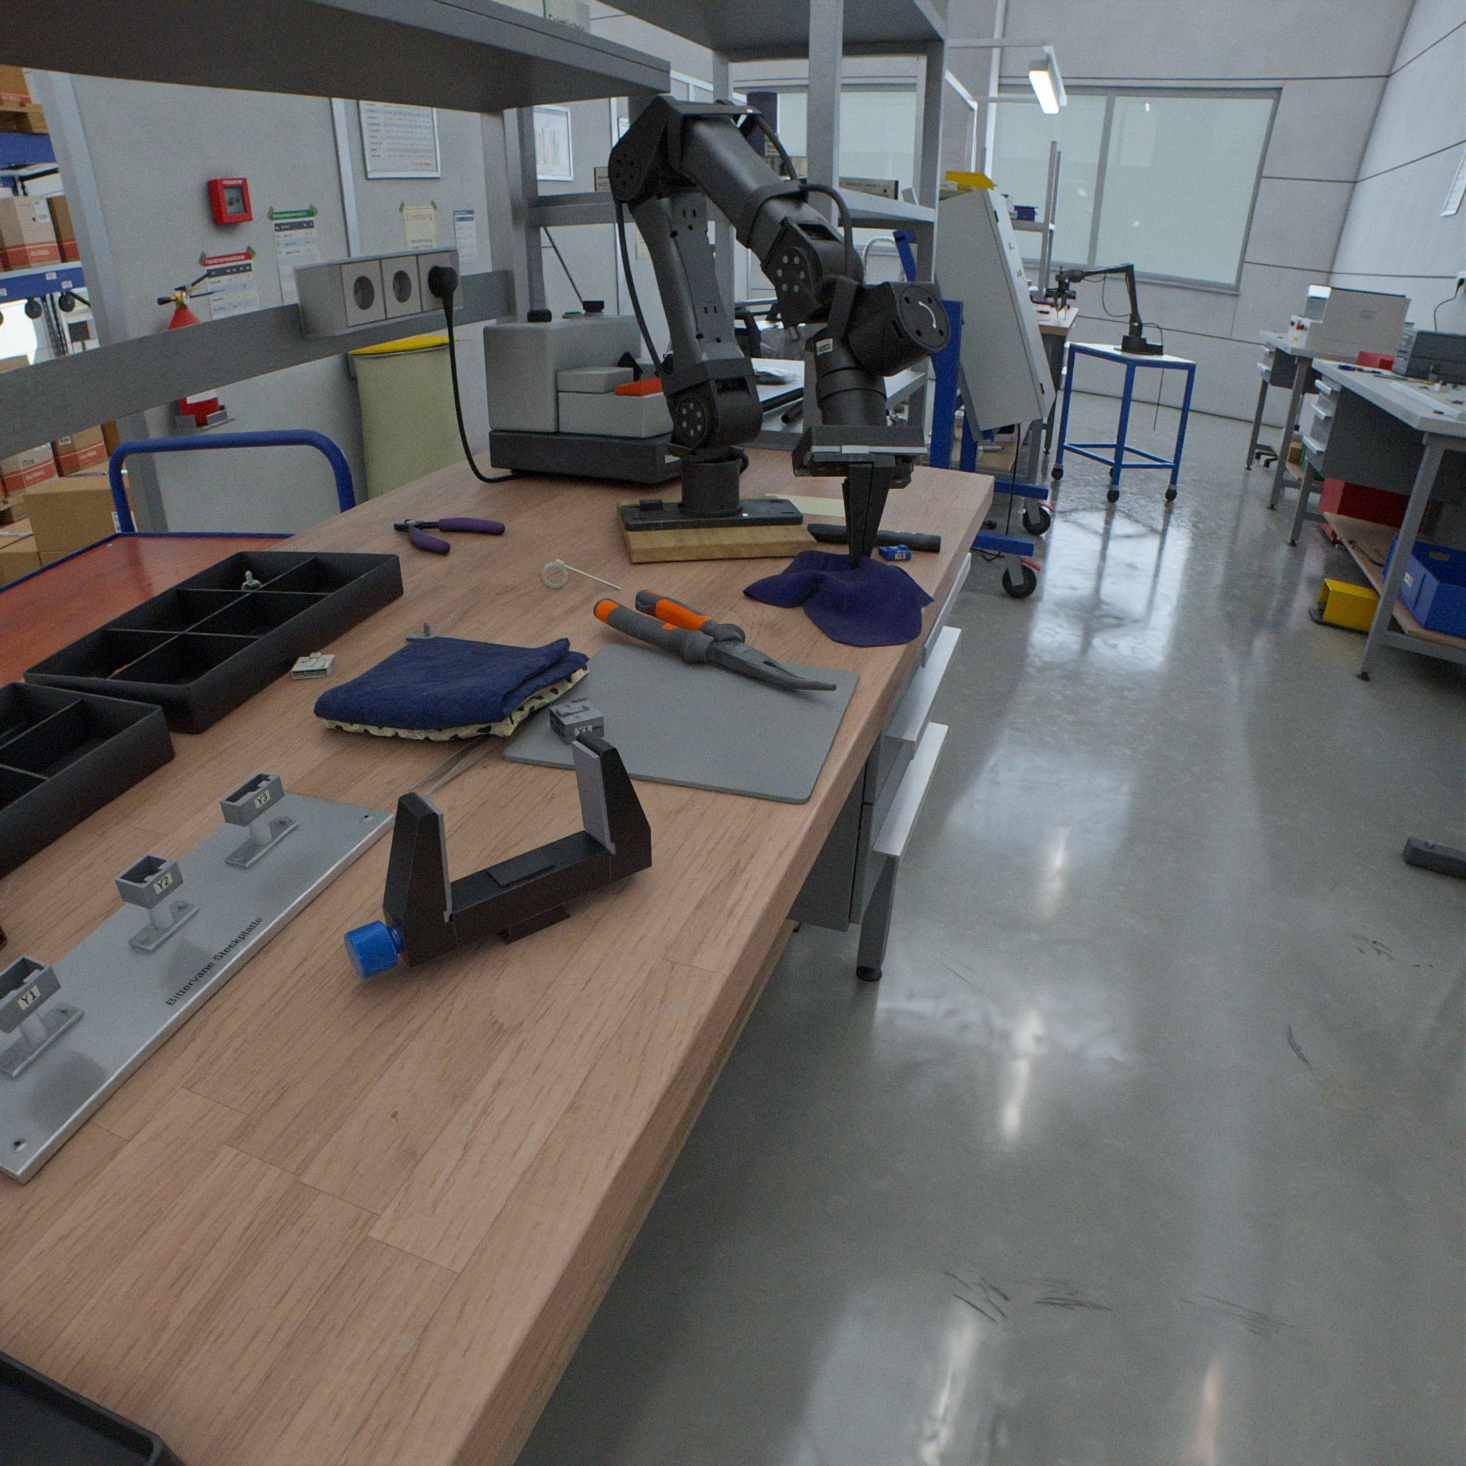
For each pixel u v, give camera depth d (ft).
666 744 2.155
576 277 13.931
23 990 1.373
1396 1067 5.160
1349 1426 3.559
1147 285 22.826
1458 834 7.133
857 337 2.407
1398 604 9.798
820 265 2.394
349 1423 1.022
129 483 8.699
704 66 23.518
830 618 2.747
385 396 9.868
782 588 2.811
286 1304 1.140
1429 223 14.438
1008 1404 3.852
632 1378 4.048
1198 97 19.759
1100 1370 3.929
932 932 6.284
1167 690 9.140
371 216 9.665
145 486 8.197
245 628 2.822
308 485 10.225
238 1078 1.435
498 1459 3.139
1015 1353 4.034
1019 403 10.164
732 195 2.512
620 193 2.793
